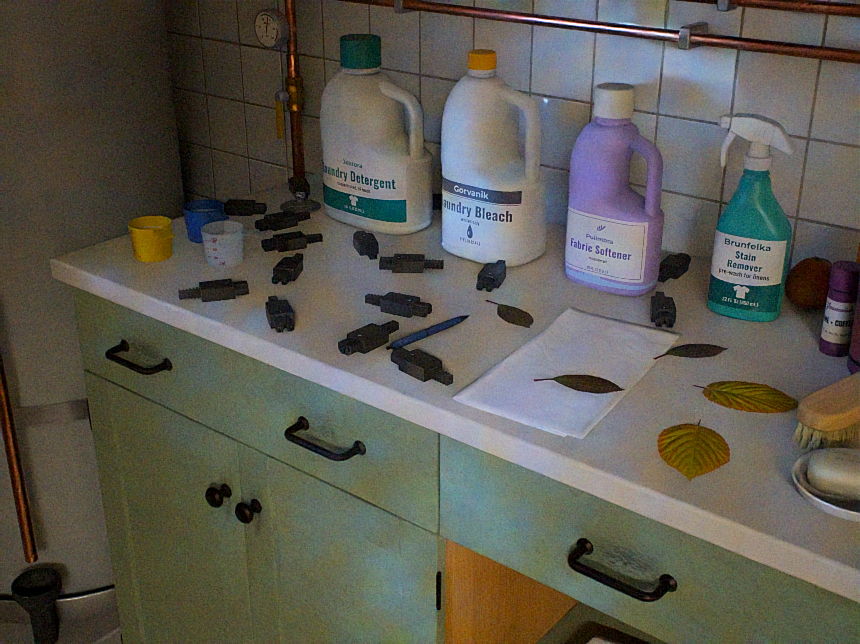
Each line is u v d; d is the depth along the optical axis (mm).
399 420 1257
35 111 1703
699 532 1014
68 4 1678
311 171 2063
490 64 1510
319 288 1491
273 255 1606
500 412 1170
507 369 1258
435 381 1240
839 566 935
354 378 1253
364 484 1335
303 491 1420
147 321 1520
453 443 1213
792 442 1118
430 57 1796
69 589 2054
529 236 1550
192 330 1424
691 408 1183
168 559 1719
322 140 1710
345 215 1719
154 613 1806
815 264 1390
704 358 1295
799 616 1000
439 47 1778
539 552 1183
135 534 1760
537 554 1186
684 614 1084
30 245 1779
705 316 1406
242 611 1612
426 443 1241
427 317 1403
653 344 1325
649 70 1556
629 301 1451
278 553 1518
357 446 1311
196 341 1462
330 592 1471
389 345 1310
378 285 1501
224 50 2105
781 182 1487
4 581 2045
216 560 1629
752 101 1476
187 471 1599
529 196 1523
